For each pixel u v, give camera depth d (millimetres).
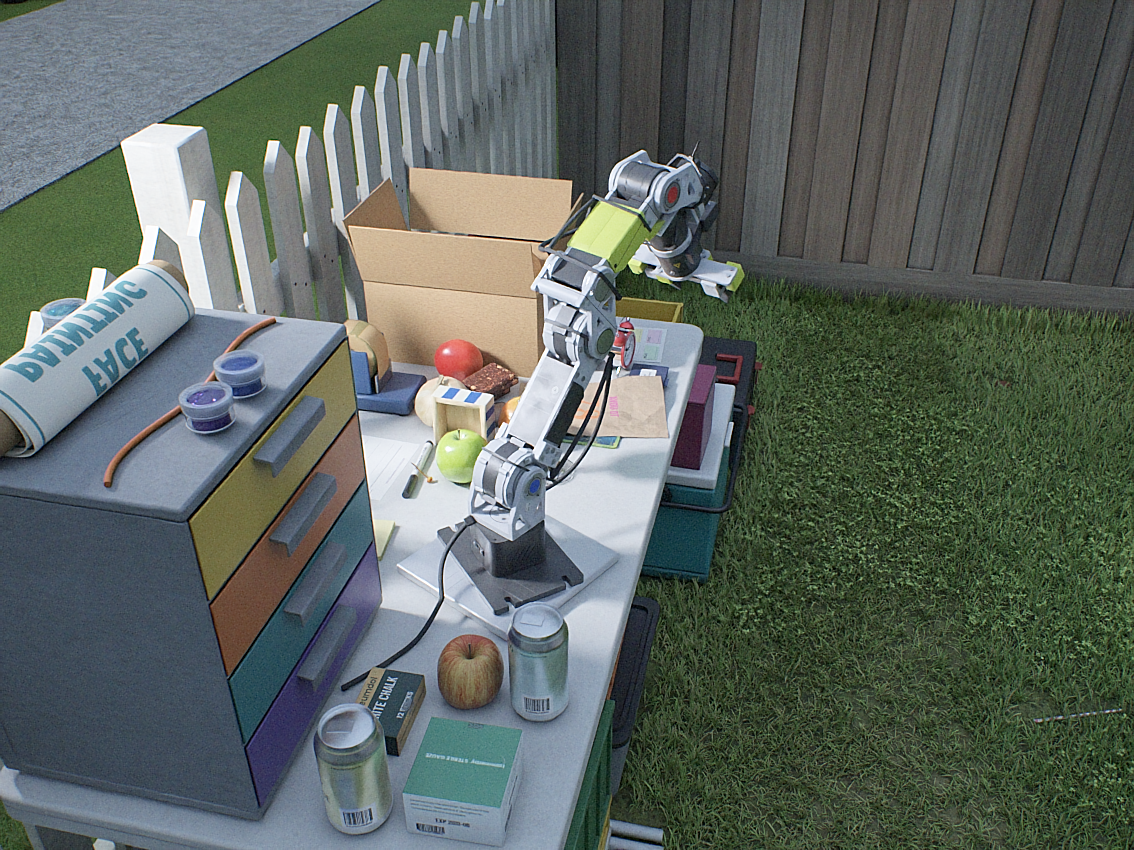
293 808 1095
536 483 1316
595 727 1218
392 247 1717
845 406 3093
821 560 2522
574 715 1197
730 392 2573
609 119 3511
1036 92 3173
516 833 1070
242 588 971
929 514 2644
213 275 1578
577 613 1334
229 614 954
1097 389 3132
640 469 1593
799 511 2680
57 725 1062
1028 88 3172
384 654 1276
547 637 1120
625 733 1849
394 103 2159
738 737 2074
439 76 2426
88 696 1024
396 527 1478
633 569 1404
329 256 1953
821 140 3377
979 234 3421
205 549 899
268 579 1020
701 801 1958
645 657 1999
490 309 1762
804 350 3352
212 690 973
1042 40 3096
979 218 3394
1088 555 2536
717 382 2807
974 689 2184
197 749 1029
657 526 2383
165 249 1453
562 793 1109
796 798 1963
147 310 1057
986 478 2771
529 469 1305
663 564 2437
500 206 1916
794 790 1961
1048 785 1972
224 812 1075
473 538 1379
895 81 3246
